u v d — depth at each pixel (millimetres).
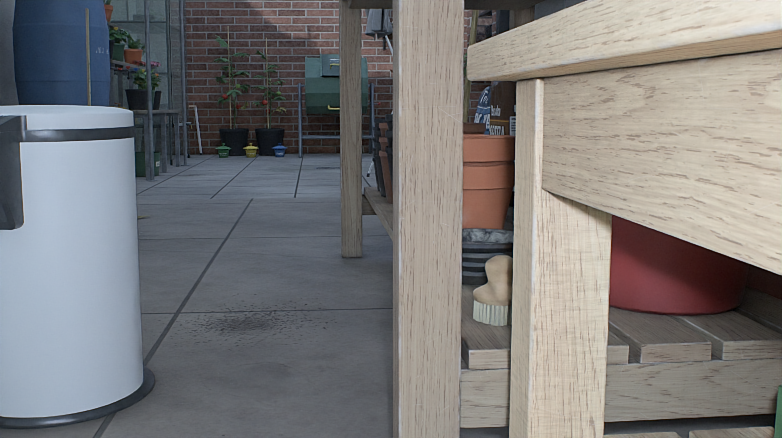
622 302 924
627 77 419
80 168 1076
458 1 729
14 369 1079
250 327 1604
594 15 355
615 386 798
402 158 743
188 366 1360
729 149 316
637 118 407
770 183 287
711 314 905
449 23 731
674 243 880
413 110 738
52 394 1093
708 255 882
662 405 805
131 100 4904
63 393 1098
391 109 7623
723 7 242
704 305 897
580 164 496
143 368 1320
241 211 3397
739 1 233
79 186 1078
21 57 3913
